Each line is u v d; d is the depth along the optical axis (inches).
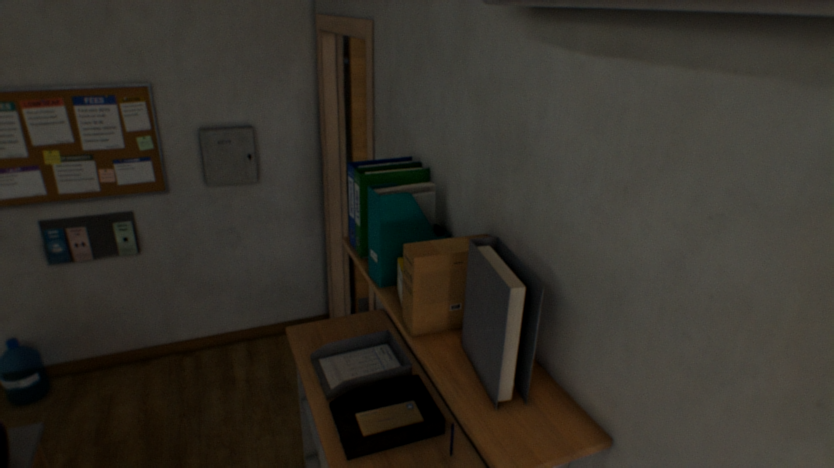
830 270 25.80
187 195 126.97
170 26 111.96
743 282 30.35
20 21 101.76
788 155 26.99
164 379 131.76
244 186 131.41
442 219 69.51
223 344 145.66
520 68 48.39
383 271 64.39
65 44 106.05
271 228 138.41
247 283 141.85
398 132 80.62
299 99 128.29
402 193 61.40
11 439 75.10
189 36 114.06
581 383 46.11
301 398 99.26
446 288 54.64
